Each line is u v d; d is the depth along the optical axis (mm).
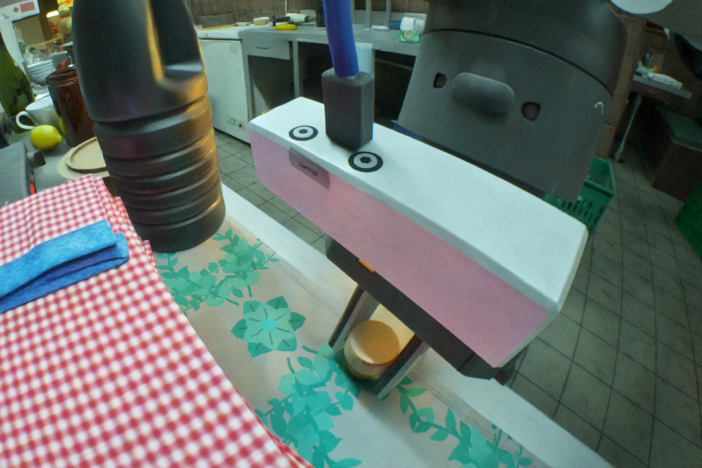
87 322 139
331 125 73
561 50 52
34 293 150
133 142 230
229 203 343
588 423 354
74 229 180
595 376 442
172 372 118
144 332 134
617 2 61
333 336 169
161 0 218
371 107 64
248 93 2027
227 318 217
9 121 661
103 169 375
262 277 245
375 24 1557
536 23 56
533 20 56
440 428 115
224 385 113
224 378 115
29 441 93
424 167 58
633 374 352
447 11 85
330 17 56
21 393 109
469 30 76
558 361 564
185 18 227
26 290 152
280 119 92
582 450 60
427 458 104
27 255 165
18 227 186
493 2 66
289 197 93
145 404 108
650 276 537
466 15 76
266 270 250
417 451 110
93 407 106
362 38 1134
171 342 129
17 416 101
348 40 57
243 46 1868
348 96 64
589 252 817
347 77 62
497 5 65
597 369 454
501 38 67
